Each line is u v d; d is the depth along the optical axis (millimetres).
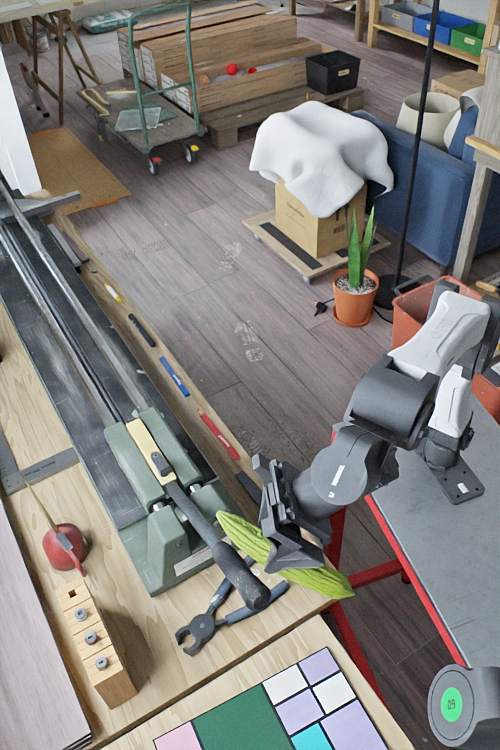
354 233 2416
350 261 2541
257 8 4899
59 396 1375
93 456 1251
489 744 424
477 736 419
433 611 977
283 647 916
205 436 1332
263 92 4284
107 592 1088
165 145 4112
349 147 2514
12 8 3989
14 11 3945
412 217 2790
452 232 2625
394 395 624
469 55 4580
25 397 1439
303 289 2925
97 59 5478
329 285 2939
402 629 1770
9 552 1112
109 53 5583
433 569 1002
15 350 1558
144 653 1009
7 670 961
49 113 4625
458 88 2949
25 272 1546
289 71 4293
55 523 1193
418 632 1761
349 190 2559
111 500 1174
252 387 2486
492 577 986
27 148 2886
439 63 5030
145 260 3156
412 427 621
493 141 2068
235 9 4929
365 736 820
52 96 4423
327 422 2339
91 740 914
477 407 1245
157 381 1457
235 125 3950
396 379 636
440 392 929
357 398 641
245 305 2859
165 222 3410
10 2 4164
